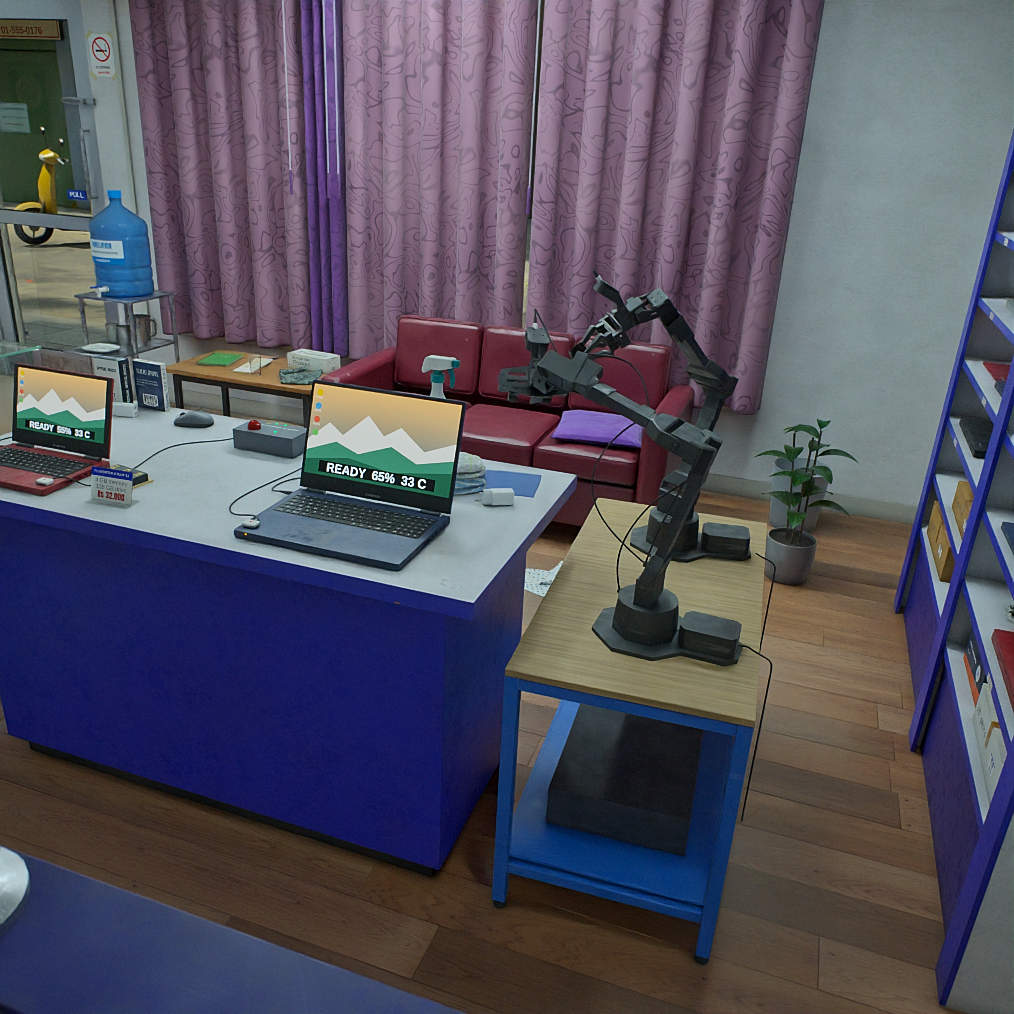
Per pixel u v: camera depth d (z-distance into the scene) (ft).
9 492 6.253
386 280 14.069
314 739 6.359
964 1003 5.750
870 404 12.872
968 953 5.606
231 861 6.654
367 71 13.199
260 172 14.176
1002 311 8.467
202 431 7.653
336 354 14.779
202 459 7.032
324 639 5.984
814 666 9.533
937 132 11.405
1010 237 8.424
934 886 6.758
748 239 12.379
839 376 12.875
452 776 6.320
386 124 13.165
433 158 13.131
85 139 15.715
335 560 5.525
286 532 5.732
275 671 6.245
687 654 5.794
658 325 12.894
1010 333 7.511
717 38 11.600
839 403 13.011
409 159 13.538
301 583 5.875
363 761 6.274
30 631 6.981
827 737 8.399
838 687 9.184
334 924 6.177
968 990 5.704
